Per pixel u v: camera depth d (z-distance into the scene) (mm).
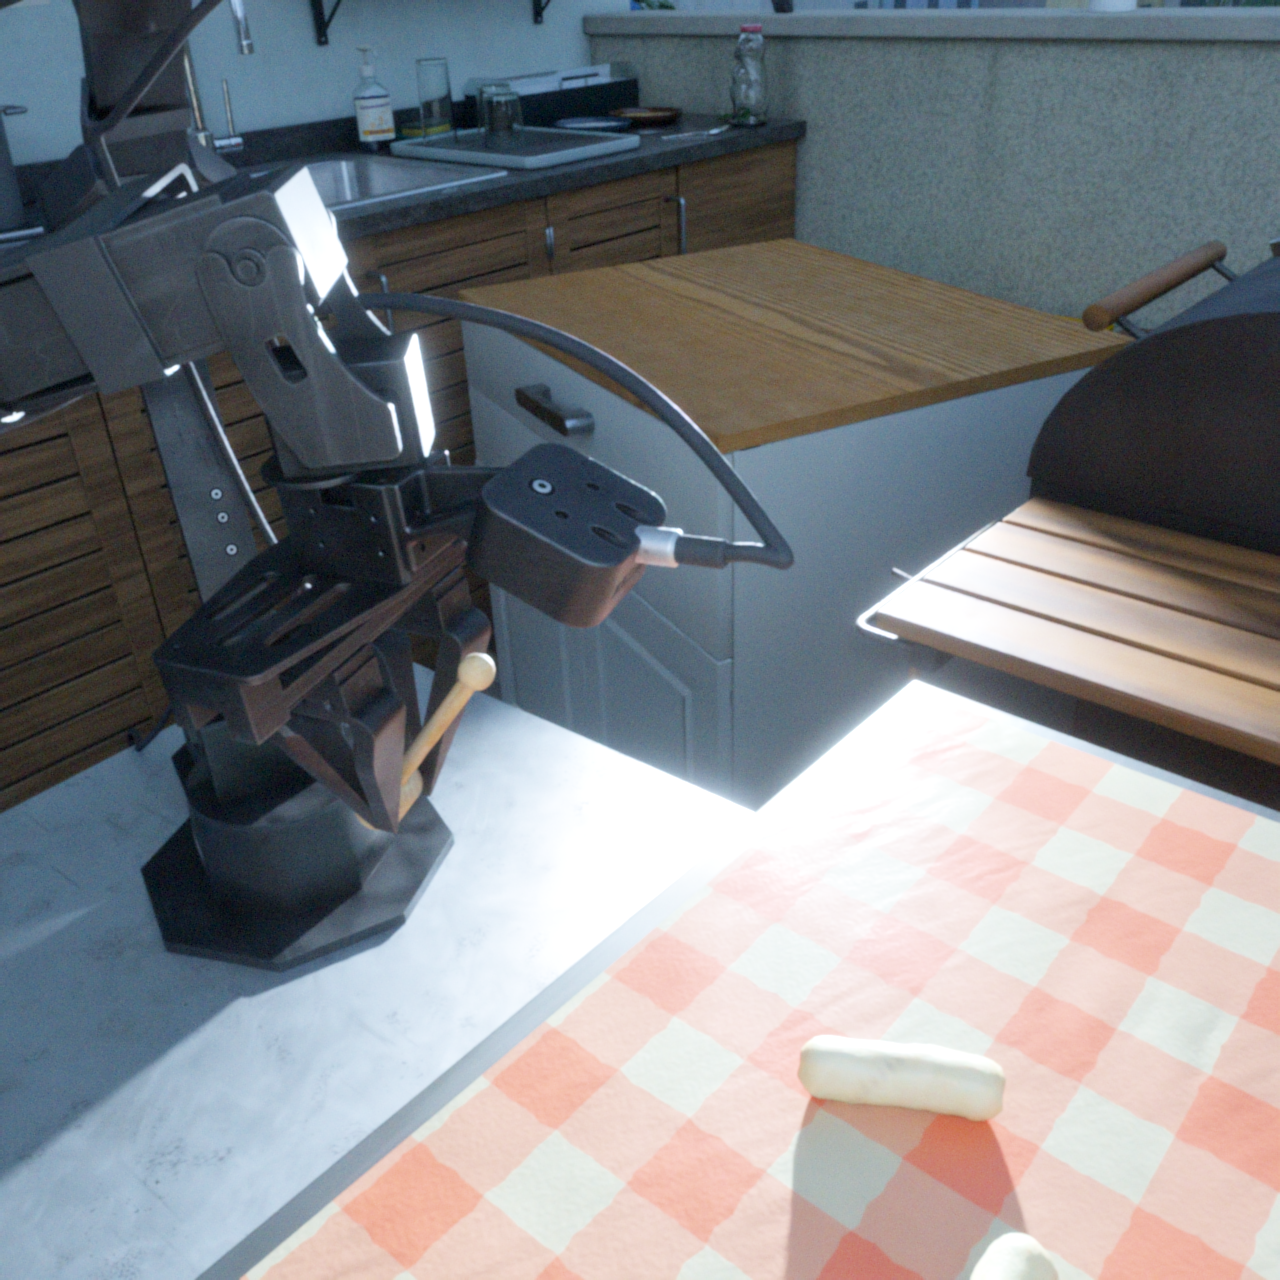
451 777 943
